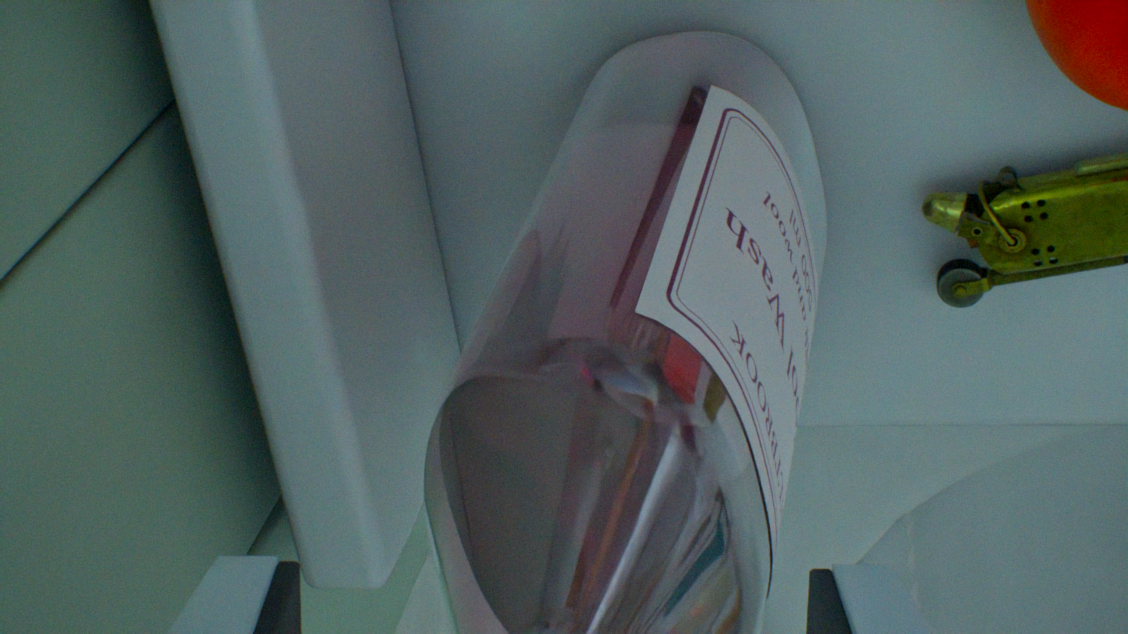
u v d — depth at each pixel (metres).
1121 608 1.229
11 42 0.307
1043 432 0.707
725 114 0.357
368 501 0.383
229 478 0.384
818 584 0.159
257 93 0.338
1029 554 1.204
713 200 0.328
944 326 0.419
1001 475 1.166
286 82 0.346
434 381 0.426
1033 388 0.422
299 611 0.162
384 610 0.473
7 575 0.302
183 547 0.363
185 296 0.366
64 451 0.320
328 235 0.364
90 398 0.329
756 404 0.306
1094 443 1.172
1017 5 0.379
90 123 0.332
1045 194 0.385
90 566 0.328
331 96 0.368
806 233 0.372
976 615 1.180
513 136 0.417
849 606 0.154
